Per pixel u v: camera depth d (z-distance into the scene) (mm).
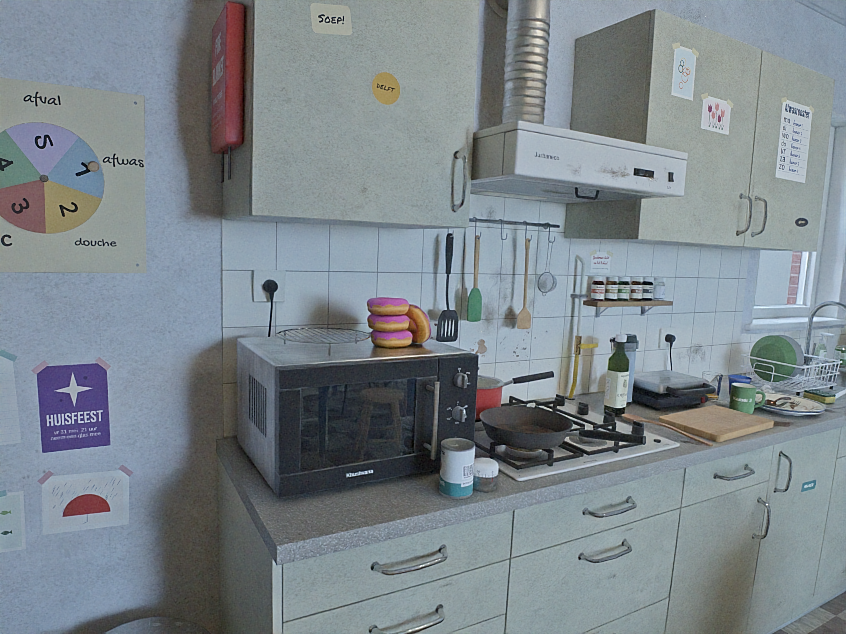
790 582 2029
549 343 2042
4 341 1259
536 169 1309
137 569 1466
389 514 1130
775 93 1980
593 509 1438
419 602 1210
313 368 1142
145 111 1334
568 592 1437
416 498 1208
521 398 2013
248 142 1175
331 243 1596
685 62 1730
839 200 3027
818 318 3033
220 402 1514
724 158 1884
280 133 1173
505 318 1930
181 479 1491
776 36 2473
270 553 1034
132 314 1381
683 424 1740
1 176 1203
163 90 1346
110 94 1289
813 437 1956
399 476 1321
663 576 1629
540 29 1619
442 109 1347
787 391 2348
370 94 1256
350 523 1086
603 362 2191
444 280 1792
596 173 1401
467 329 1860
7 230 1228
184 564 1524
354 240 1628
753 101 1923
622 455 1491
